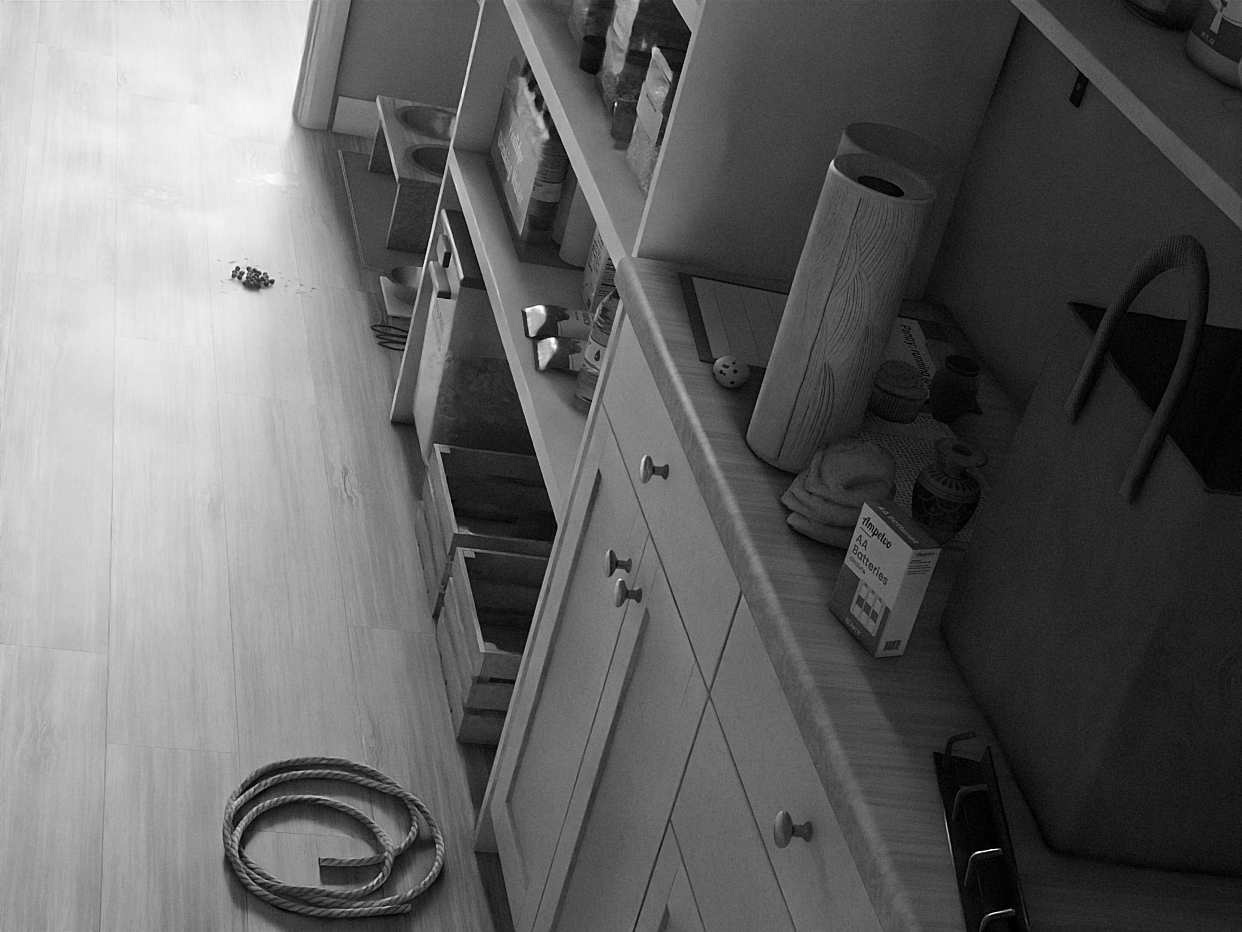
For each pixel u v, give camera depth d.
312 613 3.473
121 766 3.041
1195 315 1.661
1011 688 1.855
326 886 2.928
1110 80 1.847
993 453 2.377
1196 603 1.651
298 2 6.014
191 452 3.812
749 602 2.038
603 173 2.925
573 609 2.728
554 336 3.252
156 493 3.670
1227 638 1.667
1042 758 1.781
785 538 2.098
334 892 2.898
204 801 3.018
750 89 2.577
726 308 2.534
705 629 2.221
